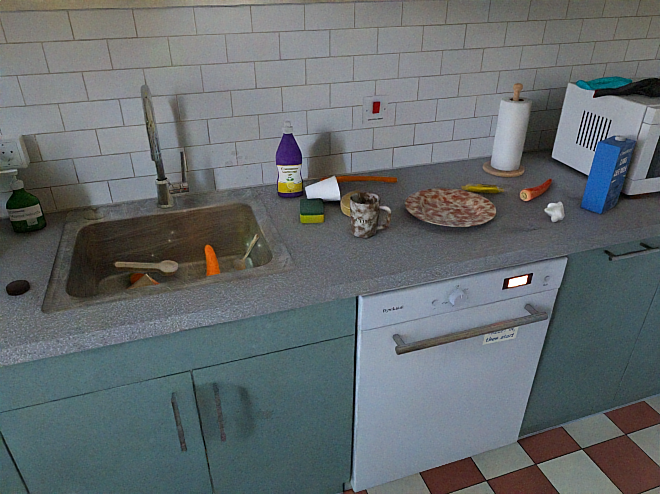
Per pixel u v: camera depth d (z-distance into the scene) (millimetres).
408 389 1384
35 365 1001
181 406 1171
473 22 1561
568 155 1688
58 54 1254
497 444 1663
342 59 1485
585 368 1638
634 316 1586
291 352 1200
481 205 1411
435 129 1698
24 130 1309
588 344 1578
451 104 1672
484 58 1631
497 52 1636
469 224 1303
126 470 1211
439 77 1612
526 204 1458
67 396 1059
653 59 1851
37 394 1034
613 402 1930
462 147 1767
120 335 985
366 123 1597
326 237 1288
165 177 1416
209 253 1401
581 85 1568
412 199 1444
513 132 1592
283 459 1375
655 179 1472
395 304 1212
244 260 1441
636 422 1901
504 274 1284
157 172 1399
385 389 1354
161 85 1362
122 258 1432
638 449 1795
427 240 1272
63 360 1016
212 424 1229
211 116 1443
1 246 1254
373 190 1553
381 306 1201
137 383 1101
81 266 1271
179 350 1095
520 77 1707
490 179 1627
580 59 1750
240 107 1457
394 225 1345
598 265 1411
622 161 1345
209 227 1477
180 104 1401
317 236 1293
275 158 1565
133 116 1377
